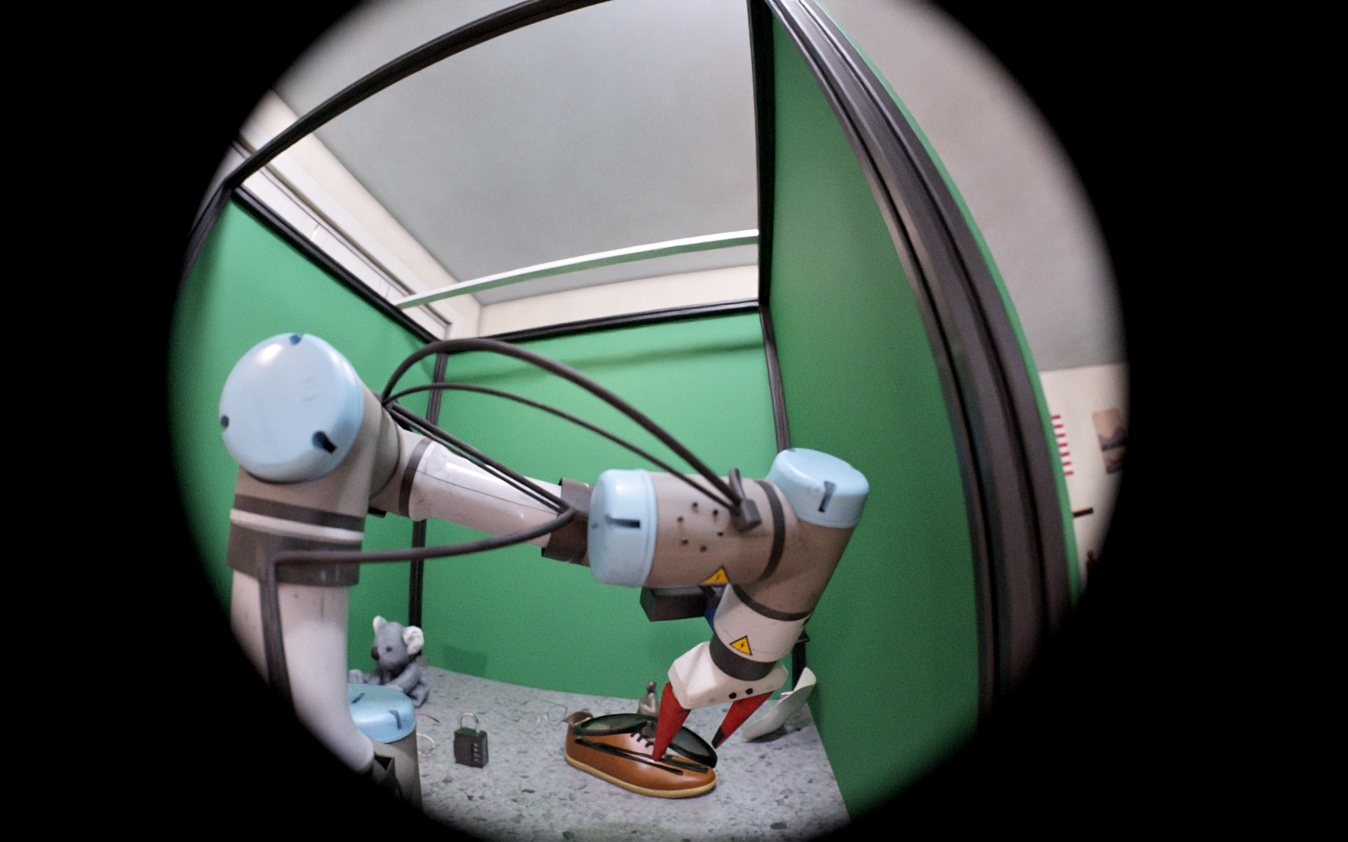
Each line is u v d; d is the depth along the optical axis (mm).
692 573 199
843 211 359
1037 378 132
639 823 372
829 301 469
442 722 630
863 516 397
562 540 277
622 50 871
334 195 1072
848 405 436
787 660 819
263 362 153
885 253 278
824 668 582
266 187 833
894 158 186
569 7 414
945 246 169
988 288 150
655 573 194
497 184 1278
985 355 141
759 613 237
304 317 815
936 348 169
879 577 341
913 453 266
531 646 952
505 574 1038
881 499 339
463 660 970
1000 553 119
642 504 196
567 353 1240
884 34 764
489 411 1231
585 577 993
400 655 705
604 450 1104
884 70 863
